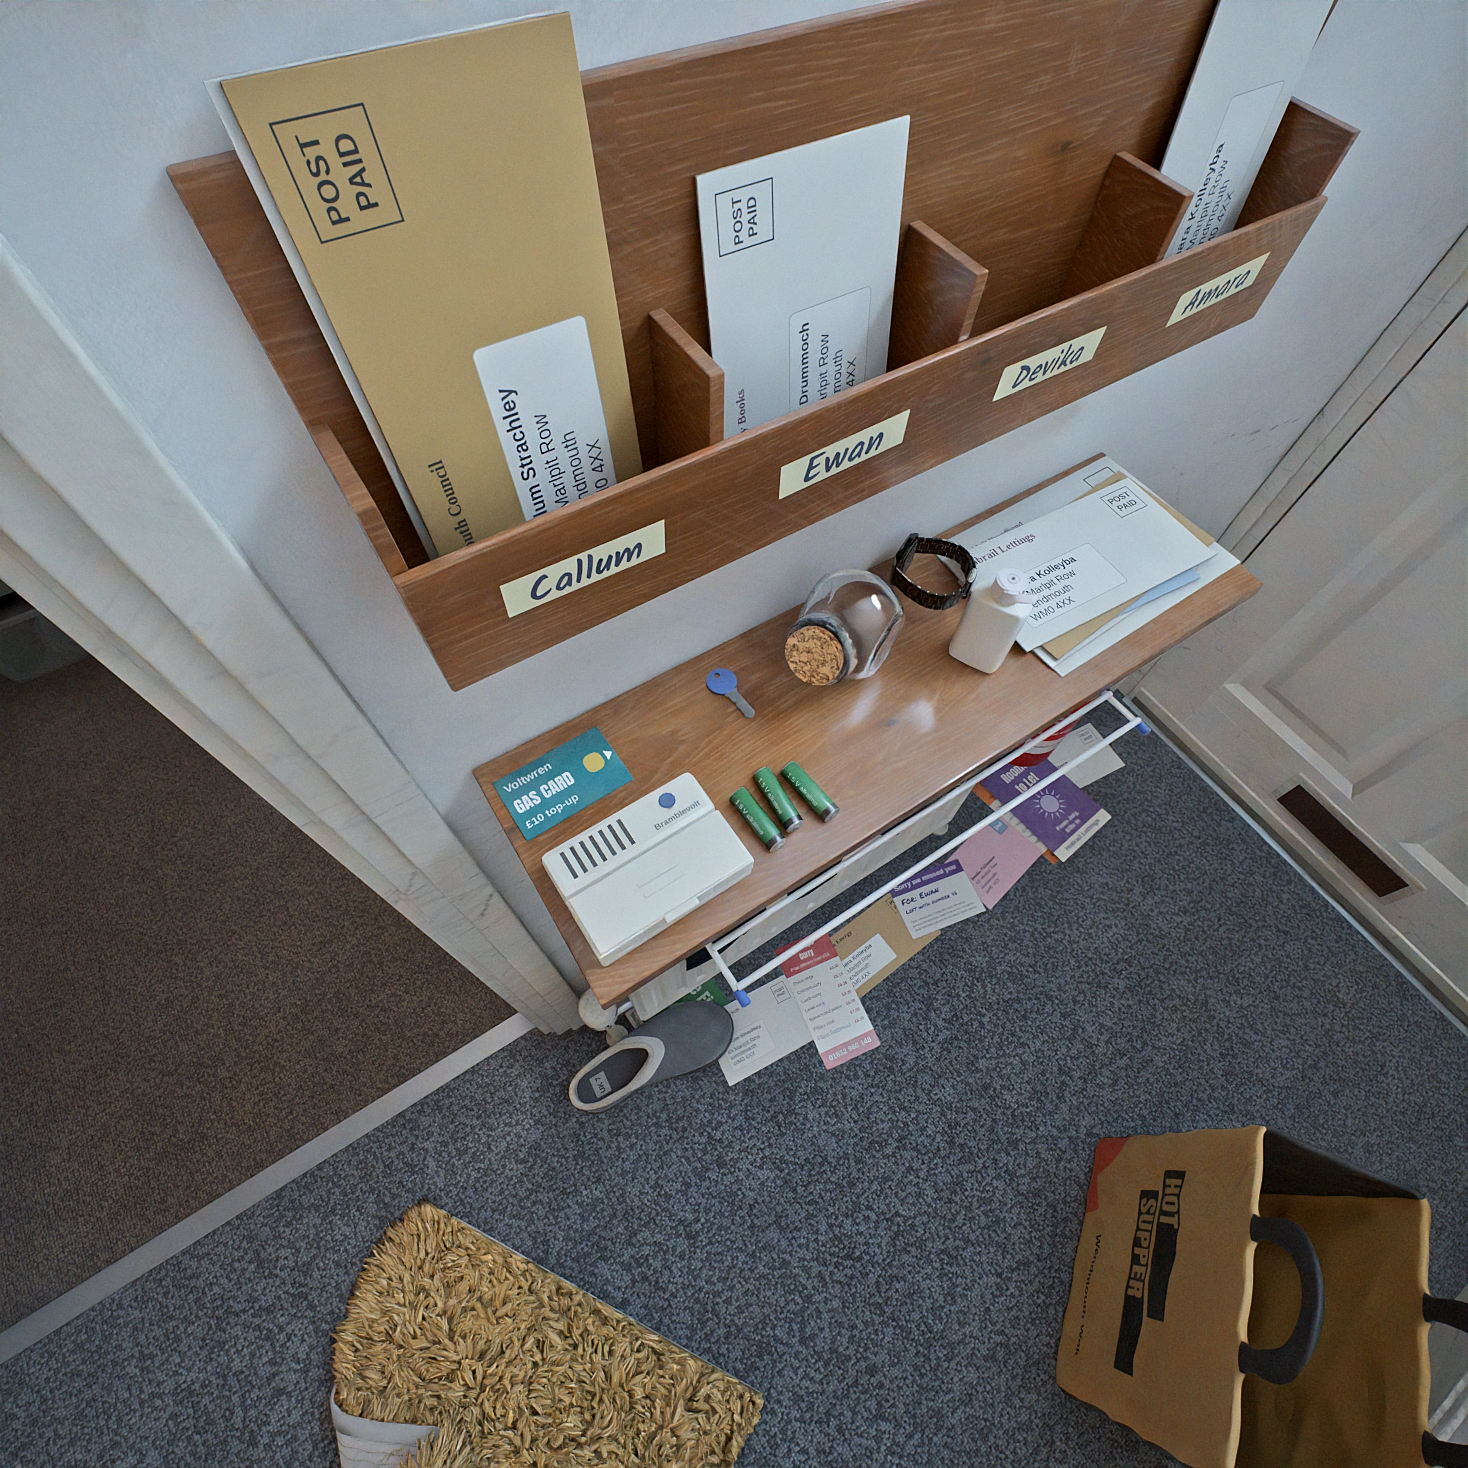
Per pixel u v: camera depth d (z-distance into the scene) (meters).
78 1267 1.100
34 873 1.369
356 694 0.446
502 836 0.673
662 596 0.540
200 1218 1.131
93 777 1.462
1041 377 0.470
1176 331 0.522
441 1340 1.057
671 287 0.352
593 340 0.334
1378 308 0.893
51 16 0.200
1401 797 1.239
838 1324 1.101
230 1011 1.271
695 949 0.516
